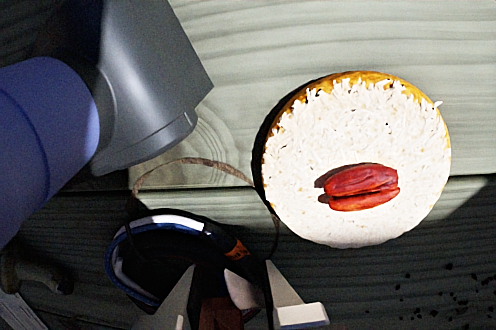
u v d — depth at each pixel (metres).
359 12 0.091
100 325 0.223
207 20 0.099
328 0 0.090
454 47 0.090
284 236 0.142
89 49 0.067
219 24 0.099
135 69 0.071
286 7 0.094
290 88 0.108
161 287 0.176
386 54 0.096
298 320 0.091
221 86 0.111
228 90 0.111
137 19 0.073
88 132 0.064
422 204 0.109
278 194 0.117
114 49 0.068
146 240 0.140
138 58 0.072
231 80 0.109
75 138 0.059
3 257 0.157
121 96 0.072
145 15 0.077
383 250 0.139
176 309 0.105
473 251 0.133
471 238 0.129
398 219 0.115
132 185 0.139
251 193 0.133
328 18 0.093
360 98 0.094
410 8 0.087
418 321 0.165
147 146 0.079
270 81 0.107
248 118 0.116
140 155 0.081
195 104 0.090
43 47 0.071
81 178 0.103
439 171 0.102
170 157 0.129
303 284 0.157
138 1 0.076
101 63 0.068
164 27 0.087
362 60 0.099
